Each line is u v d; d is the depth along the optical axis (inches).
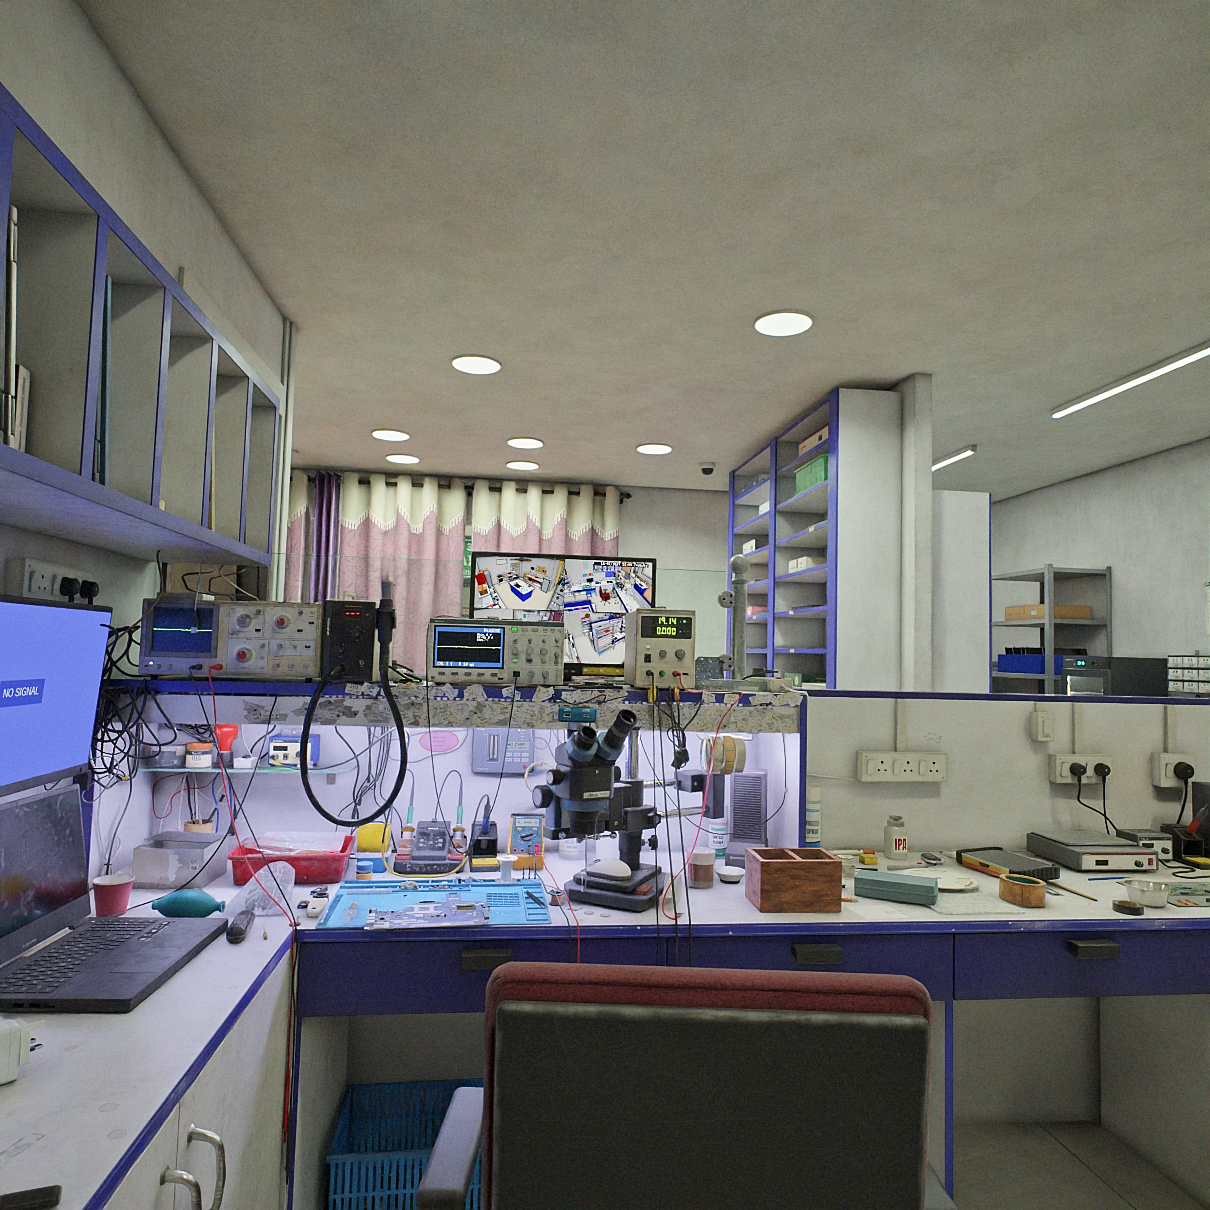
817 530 157.56
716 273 109.54
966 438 186.30
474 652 74.82
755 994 29.73
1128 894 73.79
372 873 76.16
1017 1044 91.56
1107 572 207.30
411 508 236.03
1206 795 90.38
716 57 70.08
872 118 77.39
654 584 87.27
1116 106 74.80
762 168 85.77
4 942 50.40
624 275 110.86
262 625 71.99
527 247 103.92
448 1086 83.82
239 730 83.41
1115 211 92.00
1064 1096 91.87
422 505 237.15
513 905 67.11
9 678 54.30
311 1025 64.66
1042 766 93.94
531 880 73.28
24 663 55.80
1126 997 87.94
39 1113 36.22
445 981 61.97
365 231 101.05
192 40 69.80
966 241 99.44
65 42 64.41
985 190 88.63
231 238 103.48
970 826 92.43
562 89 74.59
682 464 219.26
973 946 67.27
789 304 118.49
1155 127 77.55
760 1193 28.86
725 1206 28.91
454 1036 84.19
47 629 58.09
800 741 77.42
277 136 82.65
